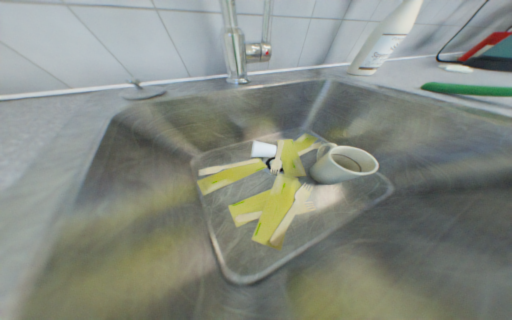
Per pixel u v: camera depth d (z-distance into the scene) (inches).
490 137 5.66
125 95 6.58
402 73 11.92
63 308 1.99
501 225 3.63
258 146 10.15
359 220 7.45
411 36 14.82
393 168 9.48
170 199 5.93
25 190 2.85
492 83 9.74
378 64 10.18
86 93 7.53
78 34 5.89
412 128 7.64
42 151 3.74
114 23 6.02
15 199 2.69
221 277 5.82
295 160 11.14
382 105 8.34
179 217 5.76
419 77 10.88
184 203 6.79
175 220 5.41
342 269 4.51
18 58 5.81
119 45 6.67
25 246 2.14
